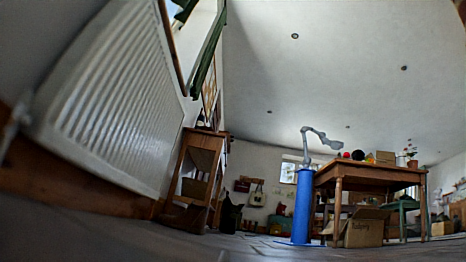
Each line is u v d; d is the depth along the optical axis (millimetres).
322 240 1781
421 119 3100
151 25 678
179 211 1919
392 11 1684
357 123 3714
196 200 1478
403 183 1855
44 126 310
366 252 976
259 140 5214
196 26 1923
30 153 344
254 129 4732
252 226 4369
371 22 1895
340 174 1597
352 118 3606
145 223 937
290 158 5454
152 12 648
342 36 2182
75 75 385
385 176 1600
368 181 2020
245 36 2517
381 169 1633
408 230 3786
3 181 260
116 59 525
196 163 2173
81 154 438
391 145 4204
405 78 2423
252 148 5309
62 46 413
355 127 3853
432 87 2372
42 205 354
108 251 273
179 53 1732
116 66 538
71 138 397
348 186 2135
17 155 304
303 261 645
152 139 895
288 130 4483
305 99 3417
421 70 2198
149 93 783
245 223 4113
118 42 513
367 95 2964
